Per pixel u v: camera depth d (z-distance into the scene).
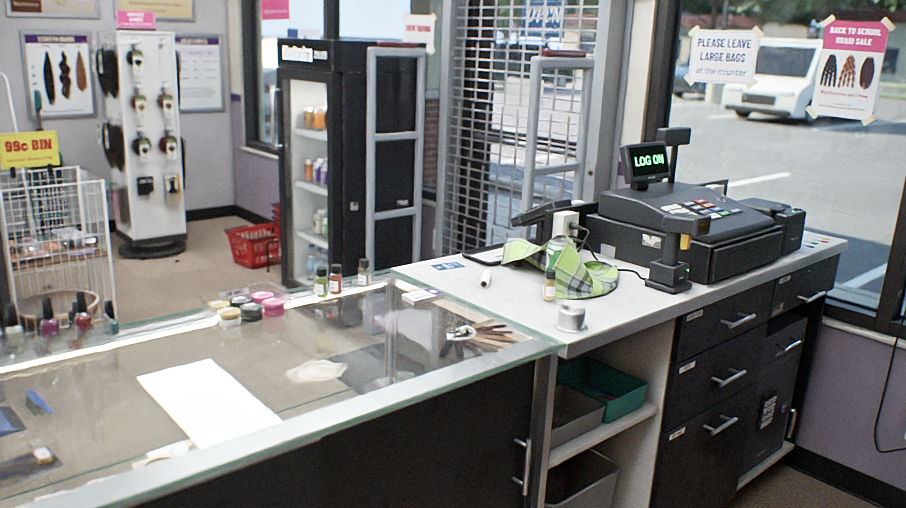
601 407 1.791
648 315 1.696
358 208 3.755
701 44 2.857
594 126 3.066
